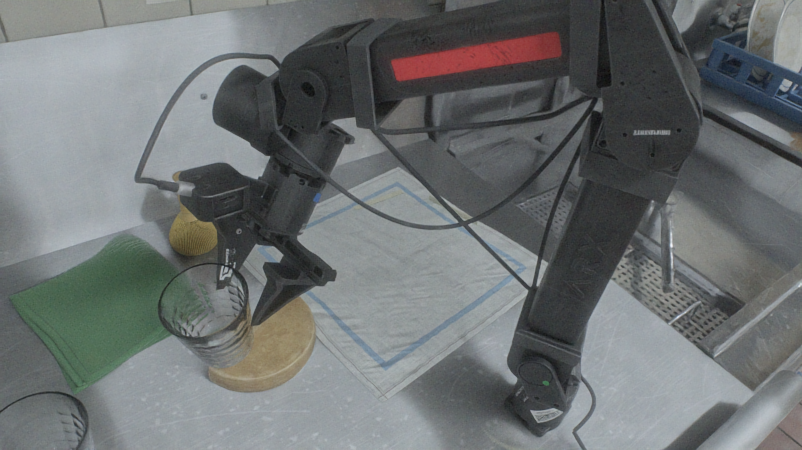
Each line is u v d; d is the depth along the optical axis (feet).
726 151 4.165
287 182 1.638
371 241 2.649
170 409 1.901
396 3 2.924
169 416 1.881
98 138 2.309
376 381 2.067
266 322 2.099
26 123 2.109
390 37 1.325
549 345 1.683
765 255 3.495
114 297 2.206
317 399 1.989
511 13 1.193
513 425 1.987
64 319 2.099
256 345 2.021
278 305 1.781
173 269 2.273
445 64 1.305
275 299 1.771
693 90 1.151
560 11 1.143
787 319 3.076
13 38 2.064
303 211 1.694
